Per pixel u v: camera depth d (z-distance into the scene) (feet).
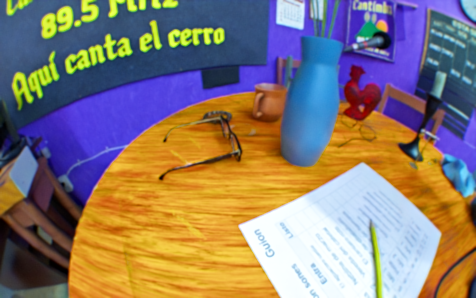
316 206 0.666
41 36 0.935
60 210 1.799
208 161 0.764
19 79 0.987
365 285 0.364
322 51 0.539
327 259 0.472
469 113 1.016
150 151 1.007
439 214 0.494
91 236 0.505
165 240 0.545
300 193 0.733
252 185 0.779
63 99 1.747
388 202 0.638
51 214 1.220
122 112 2.587
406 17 1.700
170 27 2.142
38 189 0.860
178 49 2.447
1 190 0.409
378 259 0.412
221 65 3.033
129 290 0.374
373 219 0.576
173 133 1.194
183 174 0.838
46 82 1.393
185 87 3.002
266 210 0.664
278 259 0.493
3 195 0.426
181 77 2.848
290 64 3.304
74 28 1.264
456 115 1.326
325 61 0.564
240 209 0.670
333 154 0.982
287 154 0.890
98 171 2.836
